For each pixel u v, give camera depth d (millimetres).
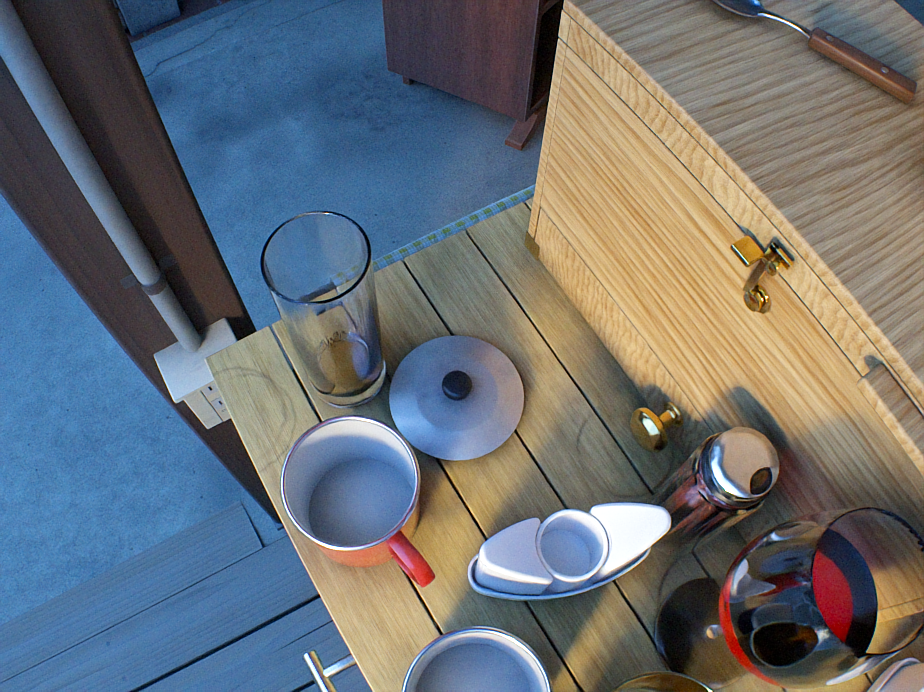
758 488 375
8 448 1299
